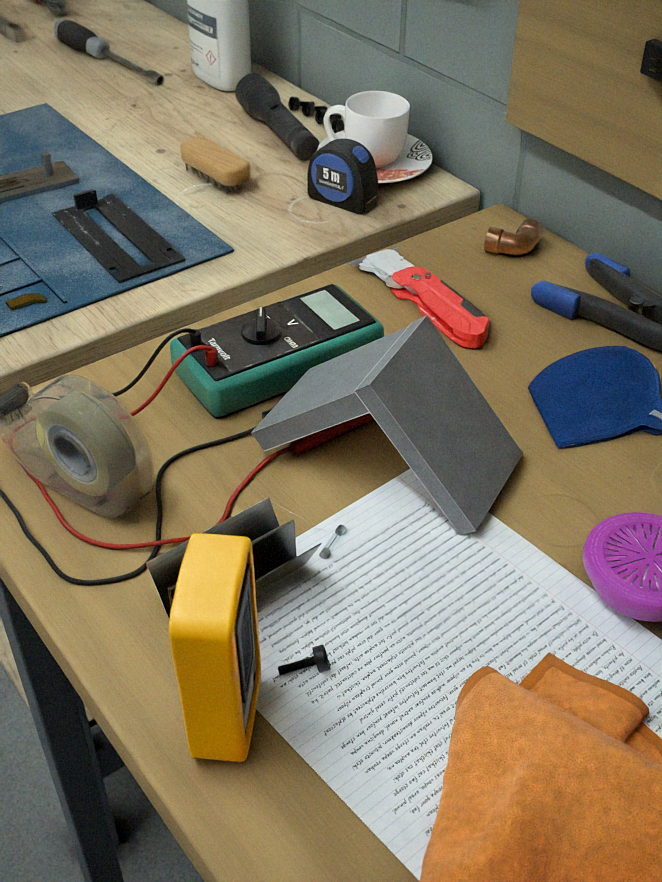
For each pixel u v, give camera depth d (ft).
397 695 2.180
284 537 2.386
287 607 2.354
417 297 3.267
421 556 2.471
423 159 3.903
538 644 2.279
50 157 3.783
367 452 2.748
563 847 1.852
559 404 2.849
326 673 2.221
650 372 2.963
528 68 3.310
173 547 2.493
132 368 3.013
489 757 1.998
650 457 2.738
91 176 3.858
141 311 3.228
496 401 2.908
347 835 1.950
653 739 2.093
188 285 3.337
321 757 2.070
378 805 1.993
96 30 4.999
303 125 4.003
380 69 4.027
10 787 5.272
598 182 3.358
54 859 4.988
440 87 3.790
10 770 5.344
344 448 2.759
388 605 2.360
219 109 4.328
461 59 3.644
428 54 3.772
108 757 4.663
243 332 2.905
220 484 2.655
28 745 5.454
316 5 4.194
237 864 1.906
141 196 3.745
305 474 2.684
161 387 2.776
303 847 1.931
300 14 4.305
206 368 2.811
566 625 2.319
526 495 2.630
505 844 1.827
